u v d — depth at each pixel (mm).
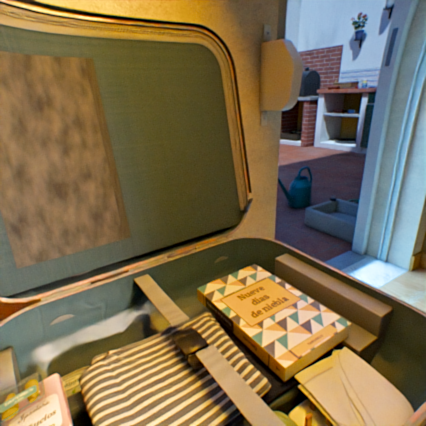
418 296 1468
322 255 1847
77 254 488
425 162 1498
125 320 521
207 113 594
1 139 426
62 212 471
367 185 1707
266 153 868
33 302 631
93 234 497
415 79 1447
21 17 431
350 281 491
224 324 472
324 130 5241
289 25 5578
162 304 457
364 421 342
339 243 1985
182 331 424
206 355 365
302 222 2313
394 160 1610
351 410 350
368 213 1742
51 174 460
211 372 345
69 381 433
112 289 509
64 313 473
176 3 620
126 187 521
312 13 5443
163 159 553
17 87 432
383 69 1514
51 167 460
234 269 642
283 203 2715
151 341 440
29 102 440
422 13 1418
